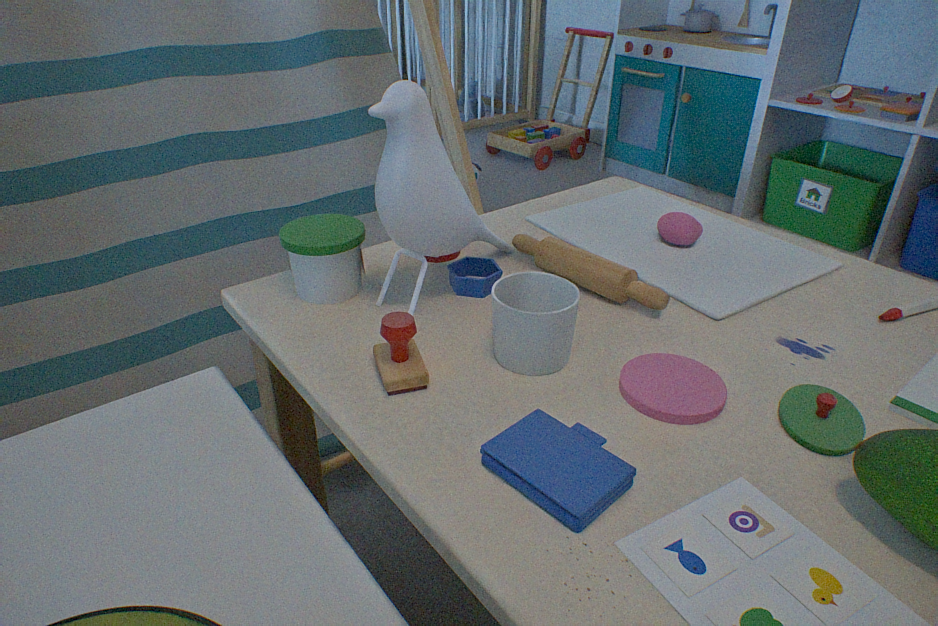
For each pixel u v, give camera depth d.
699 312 0.584
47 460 0.458
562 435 0.415
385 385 0.469
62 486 0.437
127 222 0.867
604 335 0.549
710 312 0.574
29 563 0.383
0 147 0.790
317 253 0.558
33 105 0.799
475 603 0.862
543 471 0.387
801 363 0.514
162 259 0.891
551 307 0.531
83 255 0.842
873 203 1.663
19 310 0.811
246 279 0.951
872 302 0.601
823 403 0.440
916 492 0.338
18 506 0.421
